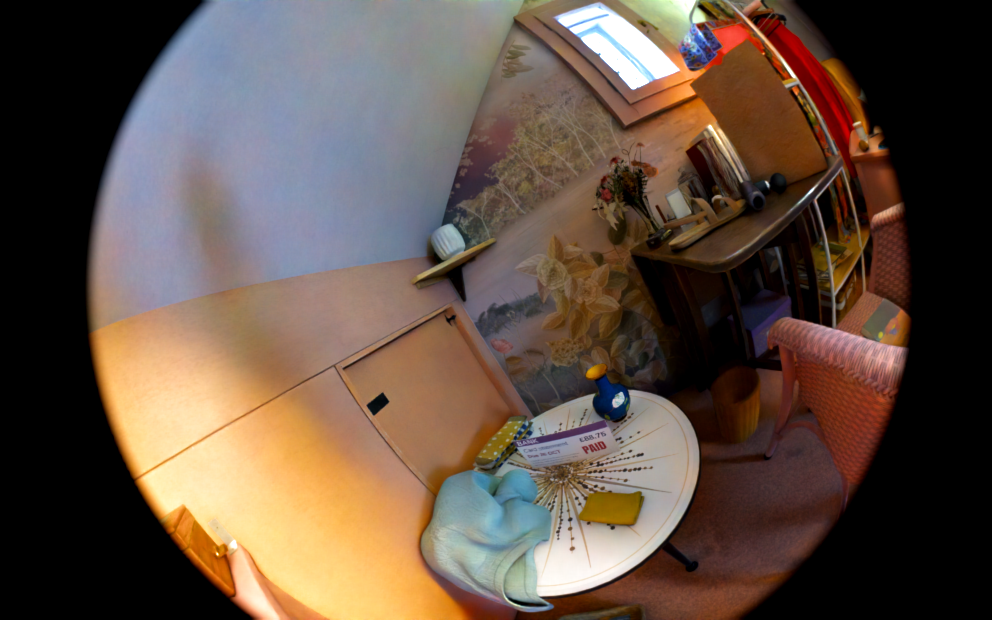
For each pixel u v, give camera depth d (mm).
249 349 308
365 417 473
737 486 357
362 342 583
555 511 349
